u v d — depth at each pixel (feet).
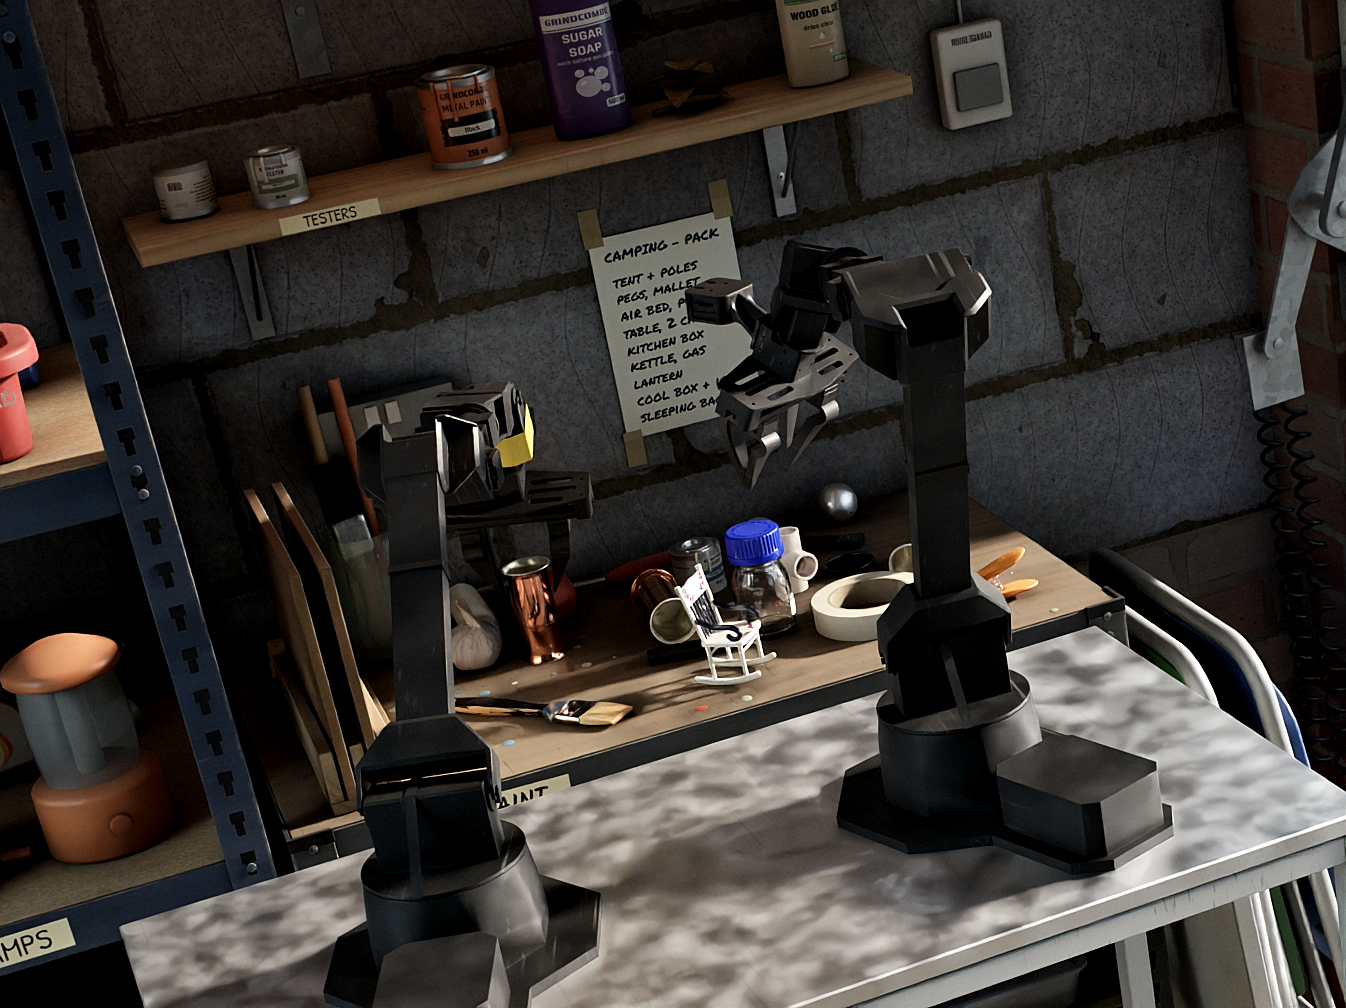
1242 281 9.502
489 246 8.451
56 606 8.337
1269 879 6.391
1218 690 8.704
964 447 6.210
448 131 7.891
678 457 8.934
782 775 7.111
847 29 8.642
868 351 6.009
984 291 5.989
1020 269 9.163
